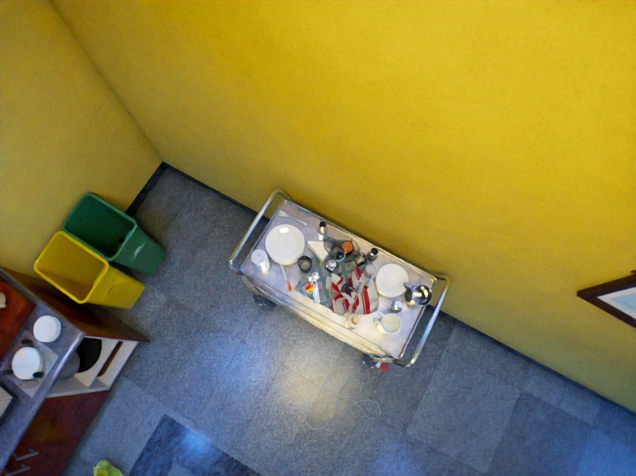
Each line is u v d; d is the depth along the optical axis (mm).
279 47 1029
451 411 2372
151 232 2737
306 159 1562
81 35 1582
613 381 1951
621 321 1335
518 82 736
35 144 1730
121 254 2122
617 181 803
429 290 1636
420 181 1264
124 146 2346
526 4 590
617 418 2336
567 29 586
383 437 2323
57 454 1966
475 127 915
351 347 2500
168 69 1470
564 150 820
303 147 1483
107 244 2577
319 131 1318
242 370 2447
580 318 1505
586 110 700
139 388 2397
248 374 2439
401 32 784
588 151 782
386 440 2317
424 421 2353
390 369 2457
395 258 1788
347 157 1377
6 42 1354
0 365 1583
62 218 2133
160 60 1436
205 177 2593
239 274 1751
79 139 1979
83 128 1968
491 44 695
